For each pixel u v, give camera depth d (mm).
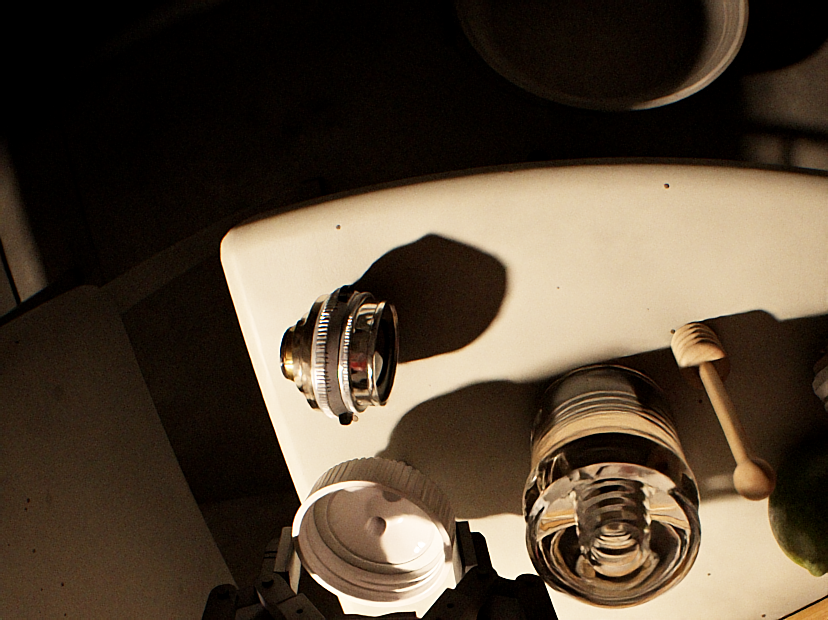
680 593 350
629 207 206
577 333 248
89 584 403
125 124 651
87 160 685
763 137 683
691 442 282
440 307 243
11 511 317
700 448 284
